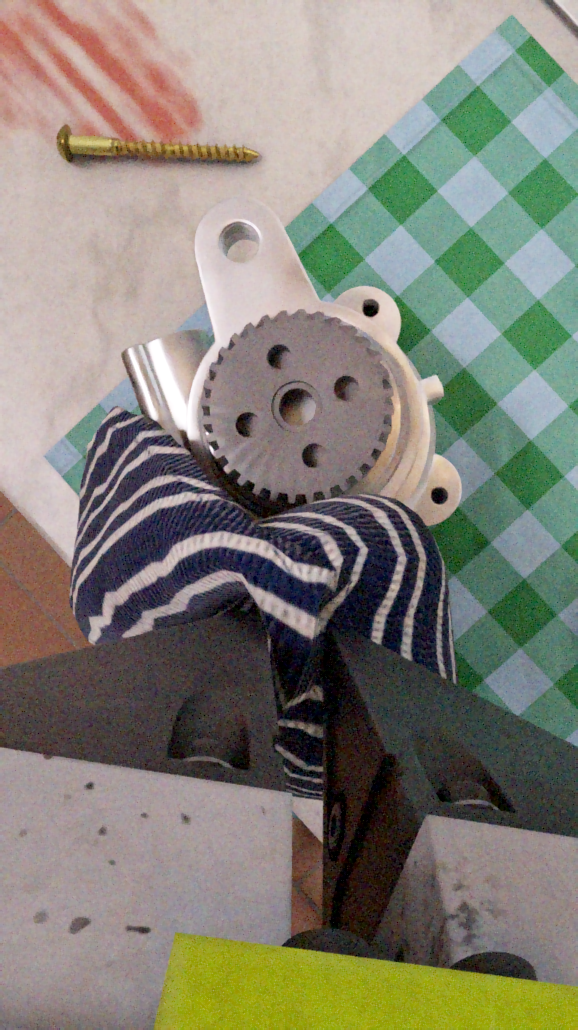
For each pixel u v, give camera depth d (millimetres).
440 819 62
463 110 269
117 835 54
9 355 279
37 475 279
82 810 55
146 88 274
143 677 85
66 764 59
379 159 271
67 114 276
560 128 268
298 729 125
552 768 82
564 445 271
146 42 274
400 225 271
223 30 273
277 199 274
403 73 271
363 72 271
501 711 99
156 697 79
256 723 78
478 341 271
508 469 272
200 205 275
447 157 270
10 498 281
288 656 113
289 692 112
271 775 67
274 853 56
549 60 268
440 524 273
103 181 276
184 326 275
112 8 274
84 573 188
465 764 82
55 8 275
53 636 1196
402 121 270
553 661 273
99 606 177
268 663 99
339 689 109
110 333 277
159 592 145
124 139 275
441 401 272
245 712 80
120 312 277
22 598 1197
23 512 281
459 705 98
